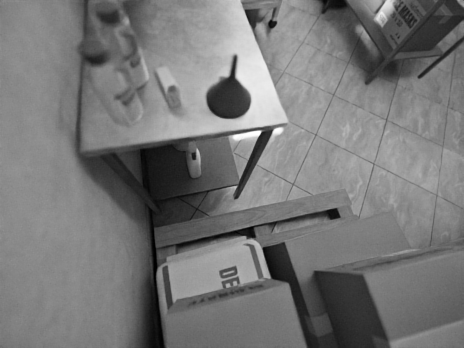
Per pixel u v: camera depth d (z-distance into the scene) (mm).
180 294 681
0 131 290
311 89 1590
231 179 1016
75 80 537
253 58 604
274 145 1367
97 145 455
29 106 355
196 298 606
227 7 686
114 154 541
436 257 513
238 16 673
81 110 486
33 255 309
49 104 411
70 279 383
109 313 505
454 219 1278
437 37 1451
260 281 659
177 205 1158
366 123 1509
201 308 485
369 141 1449
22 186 311
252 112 528
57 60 468
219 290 662
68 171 436
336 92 1602
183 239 982
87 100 498
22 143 325
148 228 1003
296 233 1040
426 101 1652
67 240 394
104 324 474
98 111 489
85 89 510
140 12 637
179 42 602
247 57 604
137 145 471
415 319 454
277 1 1636
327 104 1546
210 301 519
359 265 612
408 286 479
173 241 974
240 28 651
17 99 331
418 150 1457
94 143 457
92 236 488
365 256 732
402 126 1529
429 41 1471
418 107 1619
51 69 438
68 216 410
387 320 448
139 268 793
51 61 443
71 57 537
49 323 317
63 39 511
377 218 791
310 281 685
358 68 1730
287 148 1367
